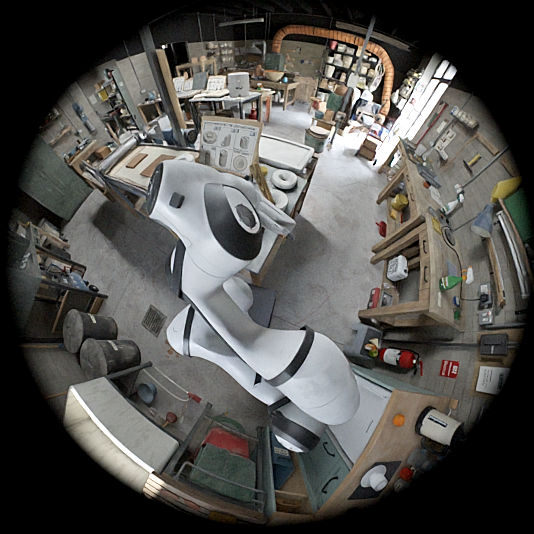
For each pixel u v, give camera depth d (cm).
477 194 60.6
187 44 167.5
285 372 15.6
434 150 121.5
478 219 48.4
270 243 72.8
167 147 103.1
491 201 44.5
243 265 18.2
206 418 84.4
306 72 306.3
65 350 68.5
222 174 21.3
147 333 124.1
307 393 14.8
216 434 72.6
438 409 36.4
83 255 146.6
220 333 21.6
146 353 116.3
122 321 124.4
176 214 14.4
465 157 70.7
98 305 122.4
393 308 95.8
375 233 182.2
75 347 65.8
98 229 163.9
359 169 233.4
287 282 153.2
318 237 173.4
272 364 17.6
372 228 184.8
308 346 17.6
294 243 168.9
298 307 144.9
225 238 15.0
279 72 225.5
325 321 140.8
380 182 226.6
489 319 36.3
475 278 56.2
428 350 74.7
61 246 132.7
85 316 84.7
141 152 101.6
